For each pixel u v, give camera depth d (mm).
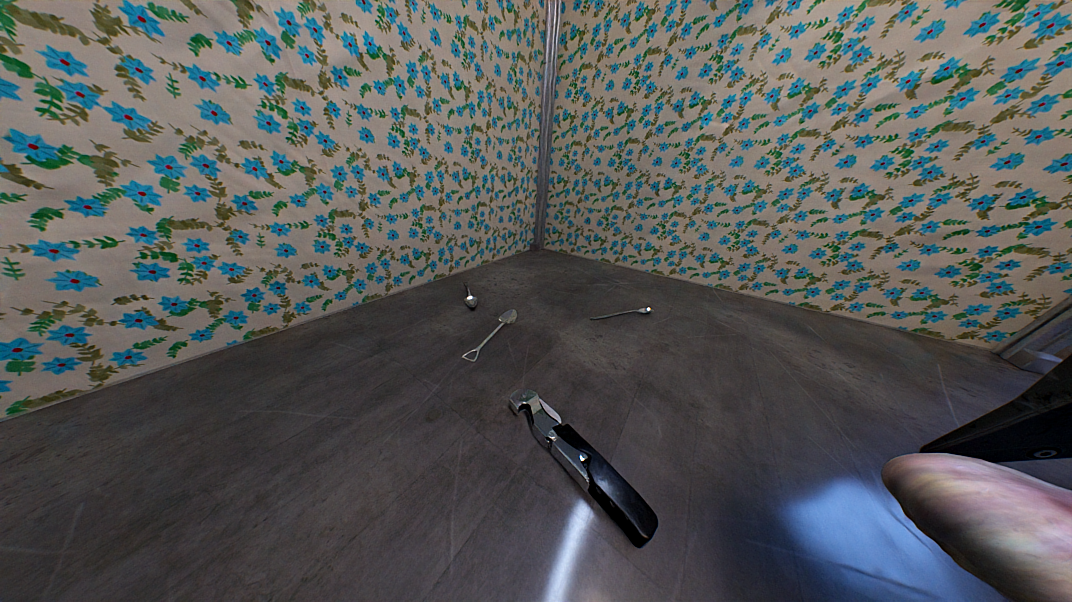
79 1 202
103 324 260
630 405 283
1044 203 343
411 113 427
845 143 422
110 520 174
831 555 173
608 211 712
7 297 218
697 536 180
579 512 190
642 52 531
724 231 570
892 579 164
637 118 583
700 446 242
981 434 98
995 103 336
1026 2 302
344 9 322
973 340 424
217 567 156
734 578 161
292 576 154
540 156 741
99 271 248
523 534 176
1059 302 365
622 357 361
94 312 254
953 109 355
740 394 306
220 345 336
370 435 238
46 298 232
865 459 237
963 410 298
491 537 174
